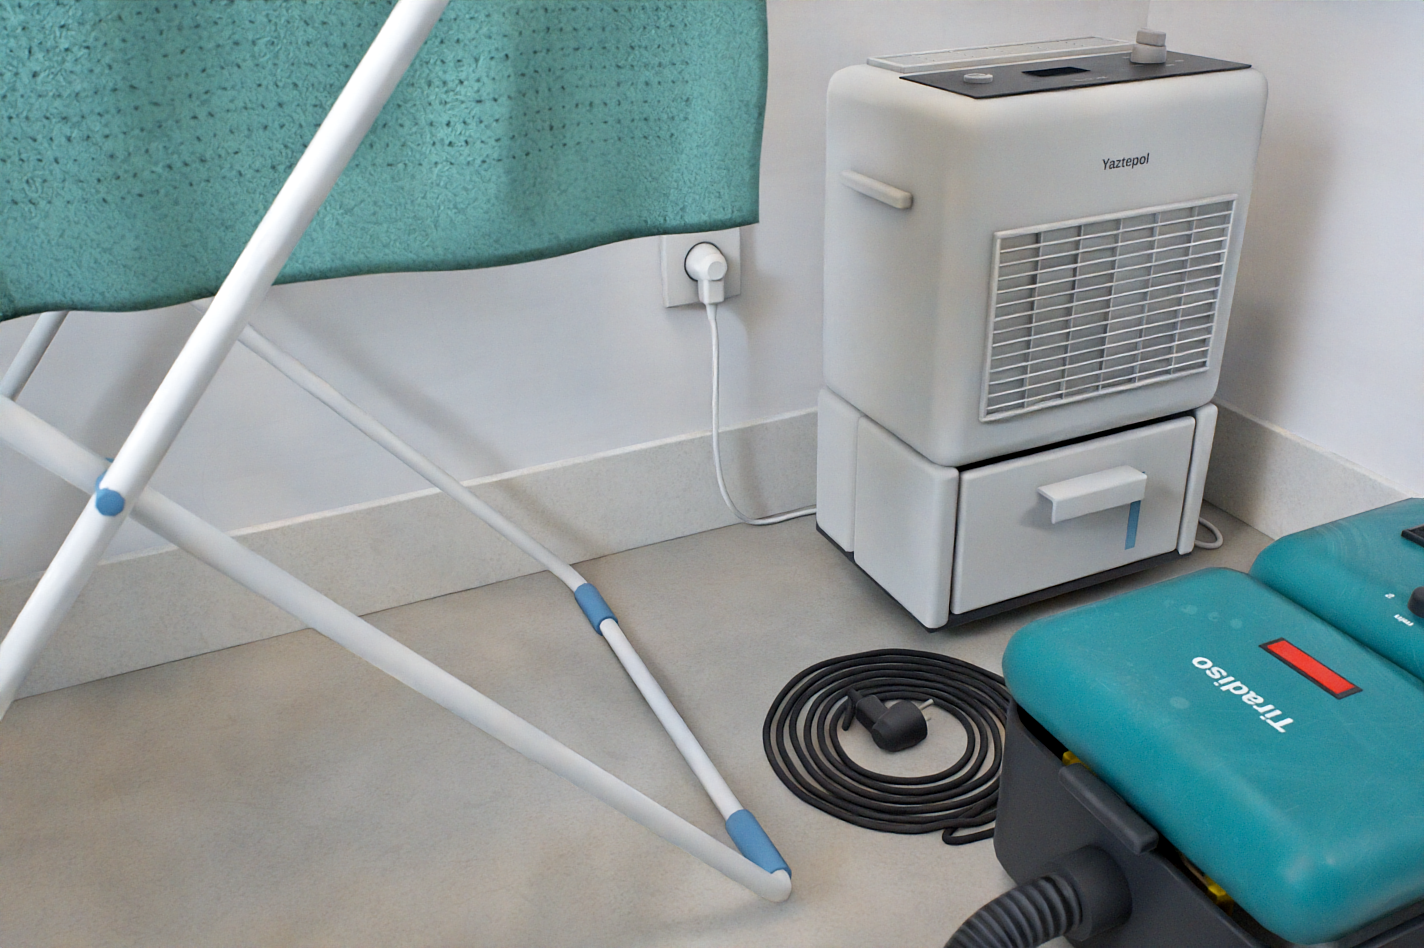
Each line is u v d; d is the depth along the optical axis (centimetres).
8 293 56.1
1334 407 118.4
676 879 87.5
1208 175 99.8
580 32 61.0
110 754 101.5
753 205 68.7
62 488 103.8
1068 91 92.3
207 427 106.8
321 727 104.0
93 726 104.9
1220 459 132.0
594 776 71.0
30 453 50.9
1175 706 69.5
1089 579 114.9
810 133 119.1
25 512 103.4
